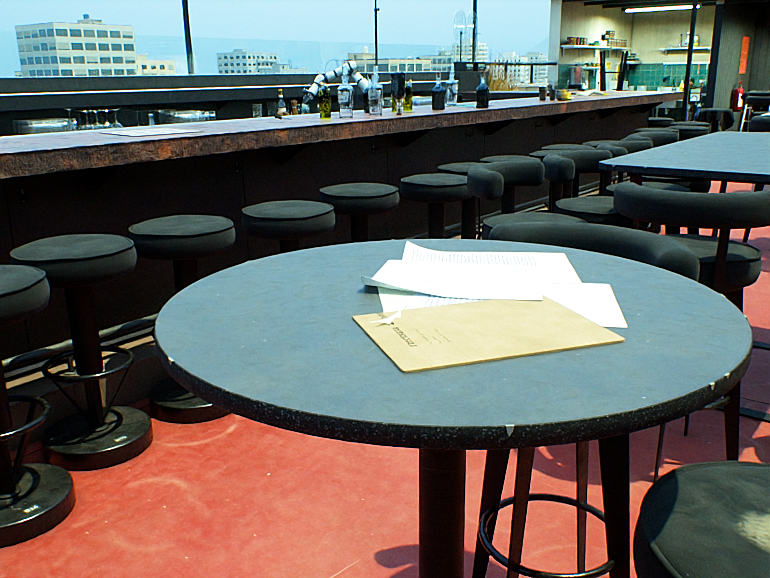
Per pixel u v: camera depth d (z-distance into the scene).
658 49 14.234
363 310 1.064
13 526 2.206
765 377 3.346
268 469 2.626
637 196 2.298
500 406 0.754
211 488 2.510
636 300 1.093
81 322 2.631
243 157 3.765
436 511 1.176
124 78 5.747
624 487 1.628
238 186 3.770
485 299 1.103
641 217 2.297
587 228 1.759
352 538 2.230
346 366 0.862
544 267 1.275
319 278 1.234
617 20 13.830
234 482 2.545
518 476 1.595
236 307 1.086
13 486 2.352
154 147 3.025
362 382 0.817
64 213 3.058
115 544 2.217
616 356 0.881
